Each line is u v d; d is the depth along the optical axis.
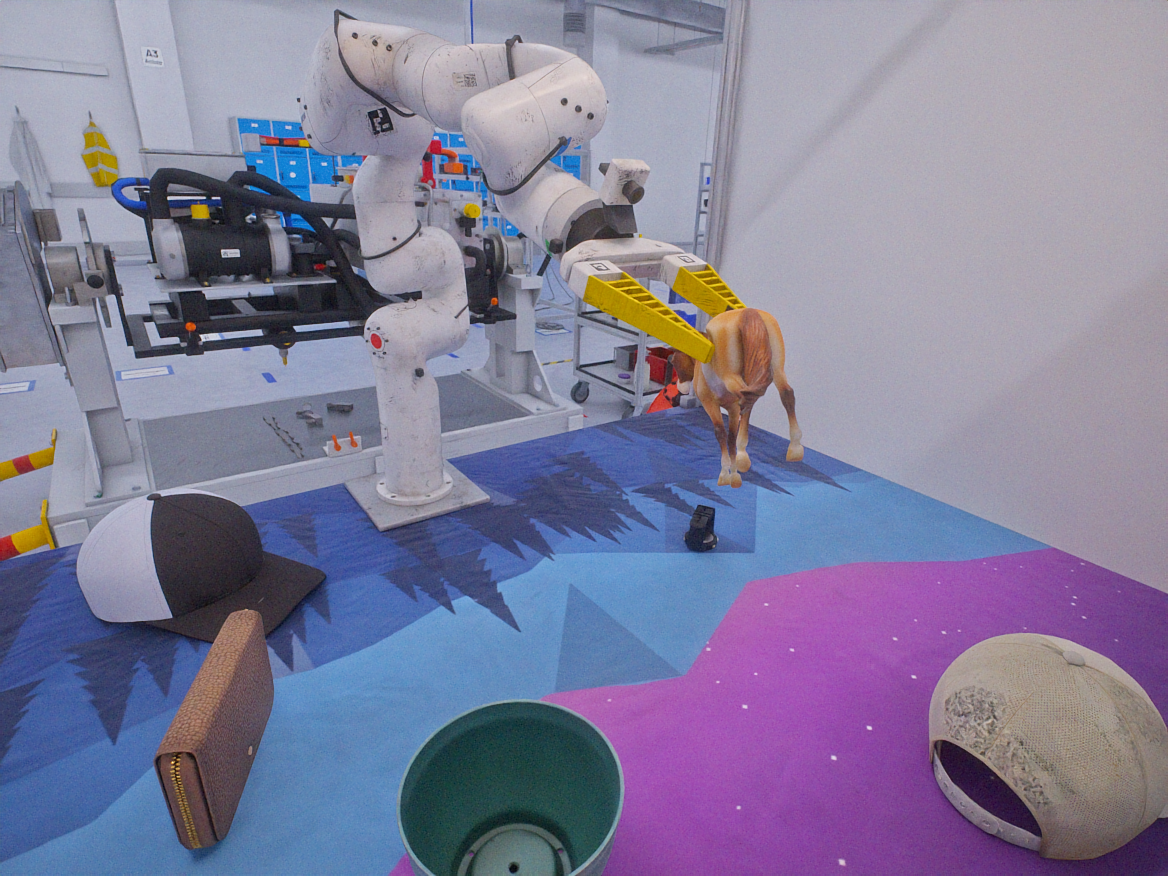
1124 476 0.919
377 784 0.576
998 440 1.047
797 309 1.312
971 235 1.020
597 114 0.604
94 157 7.542
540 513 1.049
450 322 1.012
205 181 1.949
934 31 1.006
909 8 1.029
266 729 0.627
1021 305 0.983
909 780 0.602
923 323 1.109
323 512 1.025
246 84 8.206
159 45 7.255
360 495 1.061
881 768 0.613
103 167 7.588
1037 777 0.512
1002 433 1.040
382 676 0.699
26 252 1.830
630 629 0.788
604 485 1.153
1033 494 1.020
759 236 1.353
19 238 1.801
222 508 0.808
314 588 0.840
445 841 0.501
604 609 0.823
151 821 0.535
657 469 1.226
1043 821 0.515
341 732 0.628
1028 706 0.532
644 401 3.417
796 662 0.745
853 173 1.159
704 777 0.596
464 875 0.501
